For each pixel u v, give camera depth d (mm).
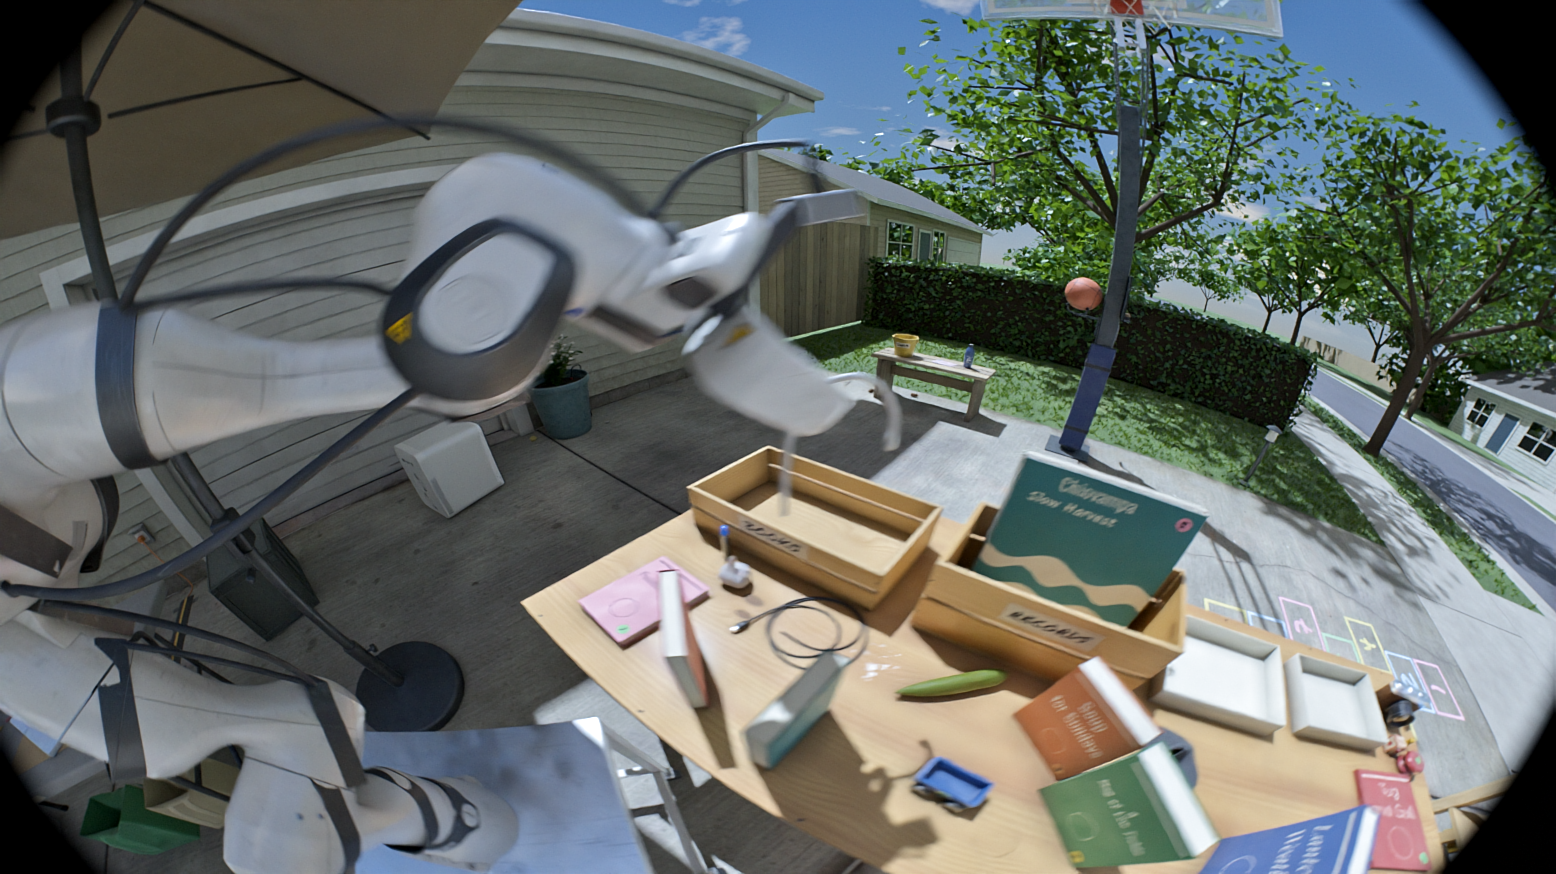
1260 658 390
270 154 55
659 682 547
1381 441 2087
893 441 397
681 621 443
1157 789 173
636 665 574
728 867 594
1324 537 1331
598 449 2642
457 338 155
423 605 1366
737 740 459
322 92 442
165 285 695
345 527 1764
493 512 2001
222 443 1272
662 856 613
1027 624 486
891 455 2543
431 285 142
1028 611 477
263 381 148
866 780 392
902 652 593
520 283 167
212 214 691
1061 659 468
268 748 115
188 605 880
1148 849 136
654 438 2776
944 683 502
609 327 241
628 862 295
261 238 1076
